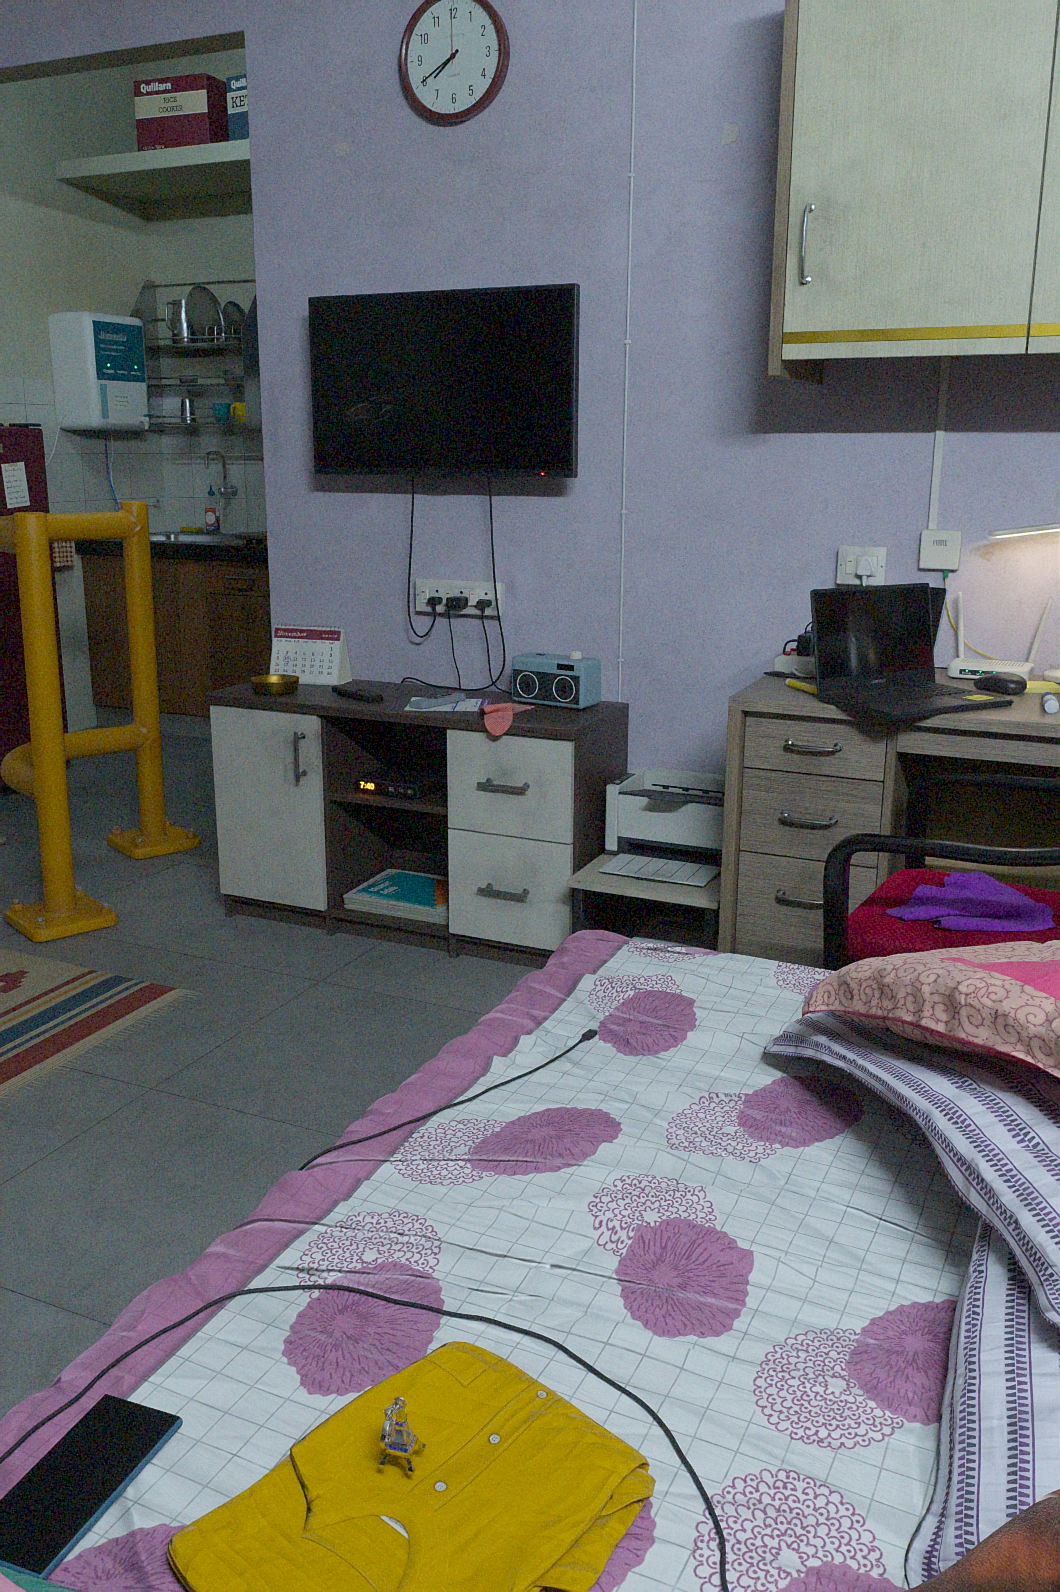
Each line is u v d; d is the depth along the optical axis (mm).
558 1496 924
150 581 3986
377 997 3050
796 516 3012
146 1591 876
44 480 4760
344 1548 900
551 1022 1746
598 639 3287
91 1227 2151
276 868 3432
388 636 3543
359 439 3300
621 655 3271
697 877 2921
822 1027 1524
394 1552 894
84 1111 2525
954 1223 1294
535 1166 1395
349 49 3214
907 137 2394
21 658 4753
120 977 3157
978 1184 1124
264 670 5501
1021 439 2778
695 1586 881
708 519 3101
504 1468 954
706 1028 1725
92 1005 2993
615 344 3100
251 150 3388
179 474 6185
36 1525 916
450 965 3240
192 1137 2431
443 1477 951
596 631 3285
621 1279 1205
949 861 3015
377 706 3220
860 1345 1116
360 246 3320
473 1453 973
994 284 2388
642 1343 1111
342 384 3285
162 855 4102
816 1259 1236
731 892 2685
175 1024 2905
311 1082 2642
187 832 4175
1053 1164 1093
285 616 3669
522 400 3093
